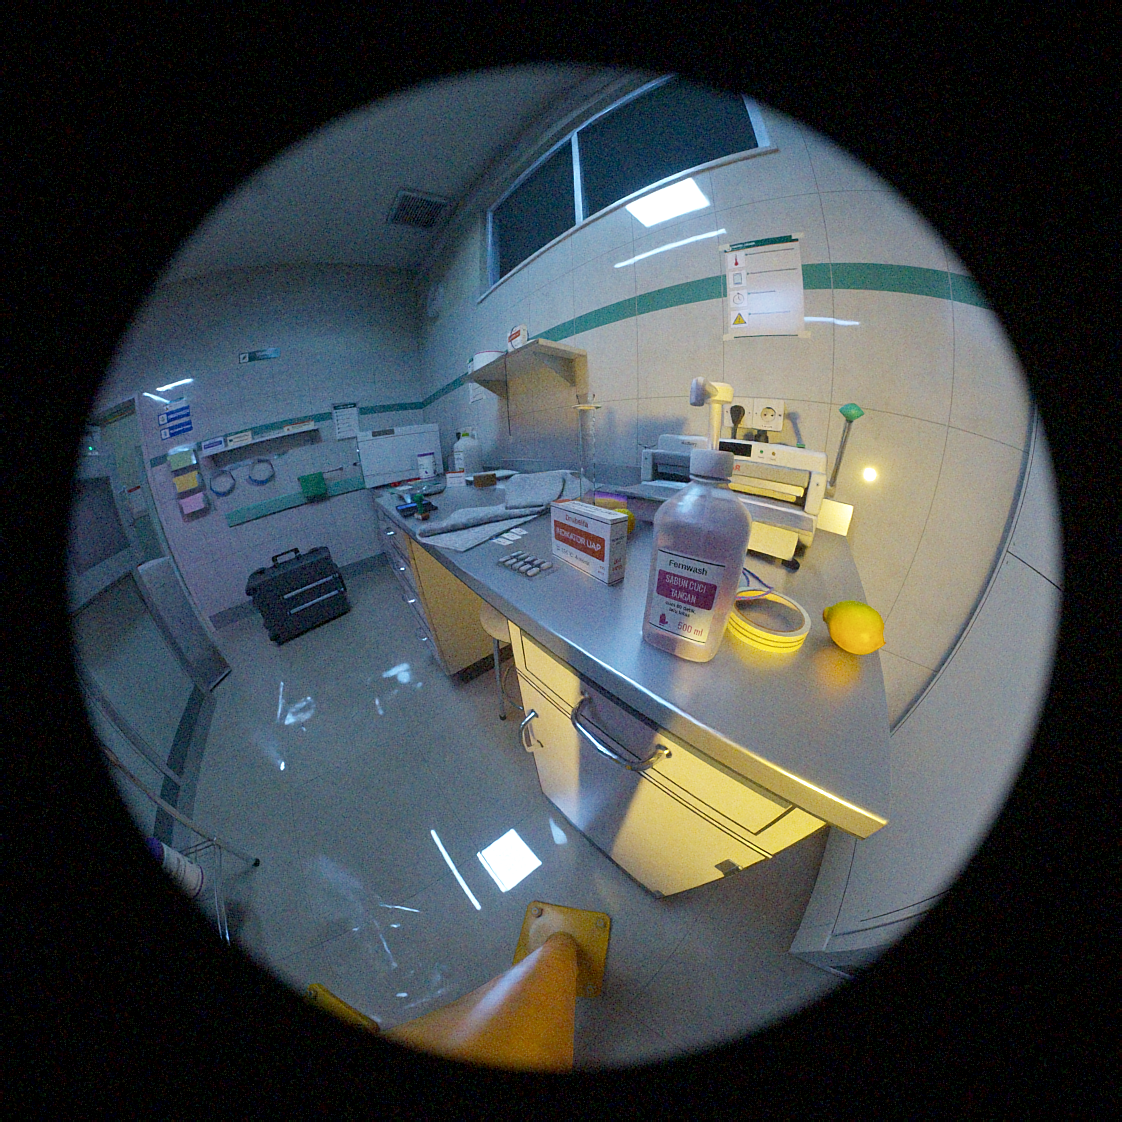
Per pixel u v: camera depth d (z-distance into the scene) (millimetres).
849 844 349
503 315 1161
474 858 586
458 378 1681
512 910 456
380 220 983
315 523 1983
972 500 254
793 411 534
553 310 945
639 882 446
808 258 326
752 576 350
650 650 237
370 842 567
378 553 2500
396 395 2137
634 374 829
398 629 1652
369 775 787
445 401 1929
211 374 958
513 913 449
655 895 412
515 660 445
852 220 194
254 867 338
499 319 1193
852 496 490
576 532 366
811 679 179
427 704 1140
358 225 950
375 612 1826
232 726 785
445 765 877
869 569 496
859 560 513
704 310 580
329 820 591
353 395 1871
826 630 230
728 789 192
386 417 2151
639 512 564
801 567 369
